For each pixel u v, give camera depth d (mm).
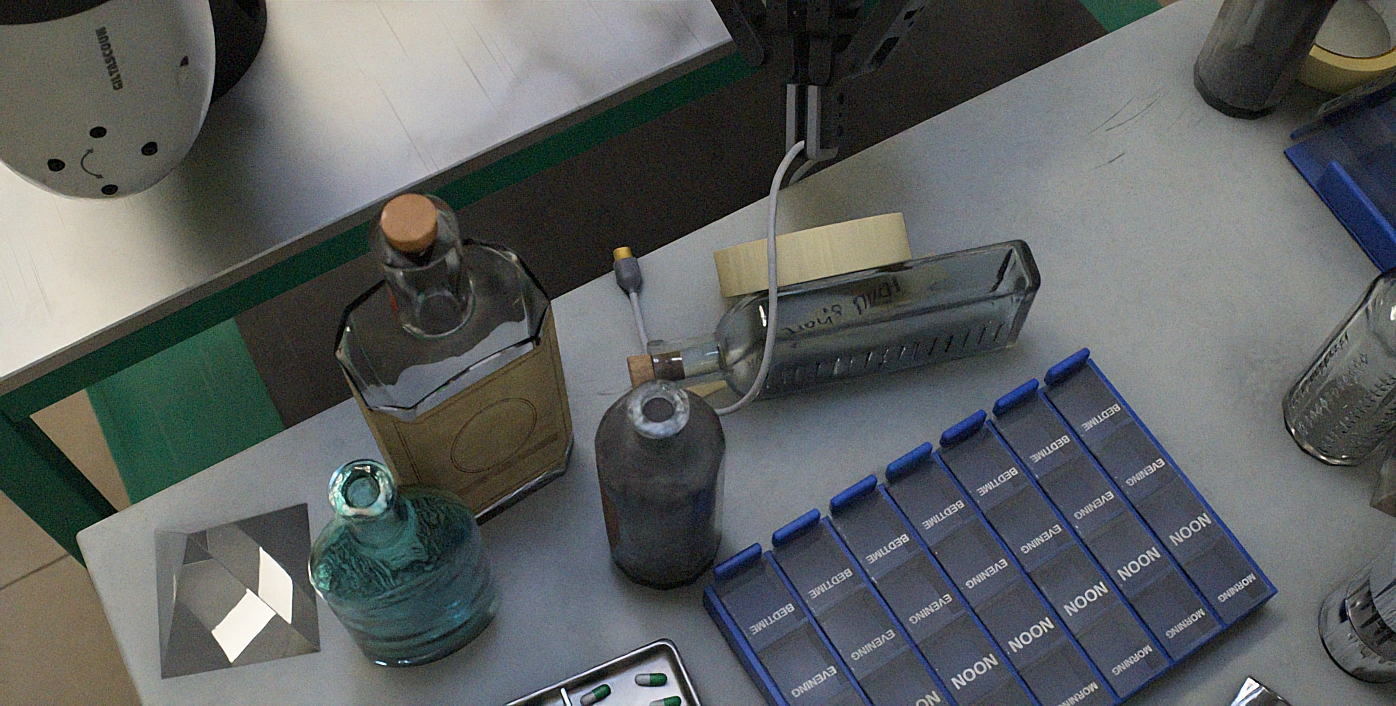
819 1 688
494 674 693
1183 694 687
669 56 892
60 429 1575
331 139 864
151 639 700
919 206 815
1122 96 851
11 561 1503
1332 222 811
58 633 1468
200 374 1361
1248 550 721
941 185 821
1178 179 824
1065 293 789
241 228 836
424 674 693
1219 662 694
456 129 867
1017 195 818
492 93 879
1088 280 793
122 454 1337
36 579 1495
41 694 1438
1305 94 853
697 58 897
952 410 757
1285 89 823
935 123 841
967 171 826
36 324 807
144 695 687
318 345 1261
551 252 1304
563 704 682
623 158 1351
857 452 746
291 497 735
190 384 1356
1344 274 795
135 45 590
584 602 710
